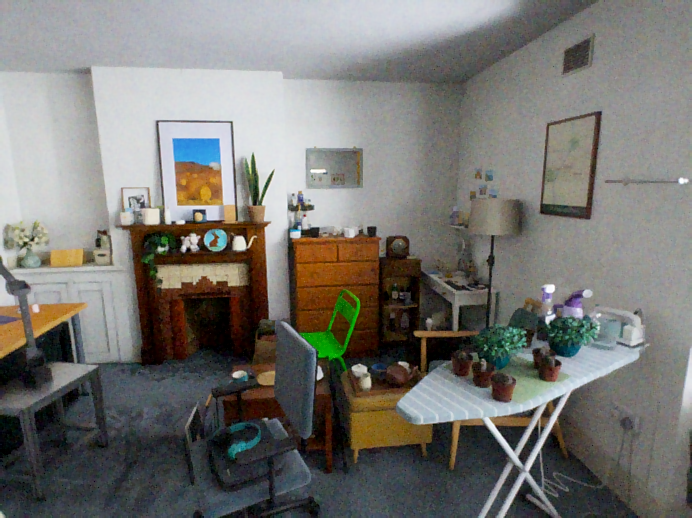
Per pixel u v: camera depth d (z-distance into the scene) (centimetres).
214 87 337.1
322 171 383.0
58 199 359.5
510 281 309.4
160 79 330.8
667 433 180.4
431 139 392.2
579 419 237.3
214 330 401.8
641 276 191.5
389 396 228.5
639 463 195.9
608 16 206.5
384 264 379.2
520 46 283.0
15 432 234.6
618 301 205.7
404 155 391.7
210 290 367.3
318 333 320.9
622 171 200.7
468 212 380.7
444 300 425.7
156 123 334.7
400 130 386.8
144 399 305.8
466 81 376.3
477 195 360.9
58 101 345.2
